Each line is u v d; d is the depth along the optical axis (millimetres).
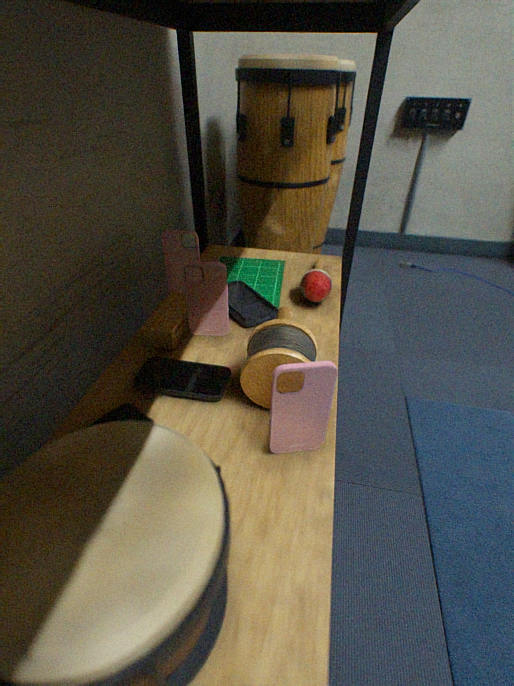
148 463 298
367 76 1495
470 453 863
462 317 1361
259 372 522
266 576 379
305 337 555
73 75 583
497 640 577
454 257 1812
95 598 221
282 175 1075
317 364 419
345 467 832
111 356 799
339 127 1313
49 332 603
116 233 758
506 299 1478
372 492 784
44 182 552
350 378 1077
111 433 322
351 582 644
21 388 559
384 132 1597
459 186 1663
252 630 342
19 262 525
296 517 430
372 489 789
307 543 407
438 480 804
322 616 352
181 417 551
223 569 267
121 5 564
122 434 321
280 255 1047
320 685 312
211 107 1210
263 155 1059
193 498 274
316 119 1016
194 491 279
